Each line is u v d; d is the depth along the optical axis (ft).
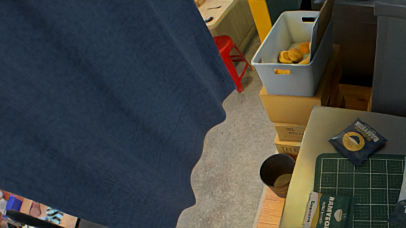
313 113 2.752
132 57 1.173
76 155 0.964
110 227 1.288
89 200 1.127
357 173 2.542
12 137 0.576
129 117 1.317
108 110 1.140
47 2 0.503
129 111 1.298
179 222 5.813
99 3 0.770
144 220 1.665
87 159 1.039
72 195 0.990
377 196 2.478
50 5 0.522
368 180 2.522
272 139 6.423
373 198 2.473
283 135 4.192
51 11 0.543
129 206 1.488
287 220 2.419
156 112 1.513
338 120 2.725
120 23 0.967
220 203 5.948
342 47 5.169
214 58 1.995
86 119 0.948
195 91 1.836
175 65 1.511
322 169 2.552
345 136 2.559
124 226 1.434
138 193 1.530
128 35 1.063
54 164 0.845
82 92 0.909
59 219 3.202
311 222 2.312
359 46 5.080
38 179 0.751
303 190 2.501
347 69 5.822
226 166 6.220
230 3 4.812
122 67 1.109
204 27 1.654
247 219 5.842
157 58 1.359
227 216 5.860
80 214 1.039
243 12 6.728
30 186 0.702
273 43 3.057
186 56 1.562
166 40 1.302
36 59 0.584
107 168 1.199
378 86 2.514
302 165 2.574
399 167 2.564
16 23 0.439
